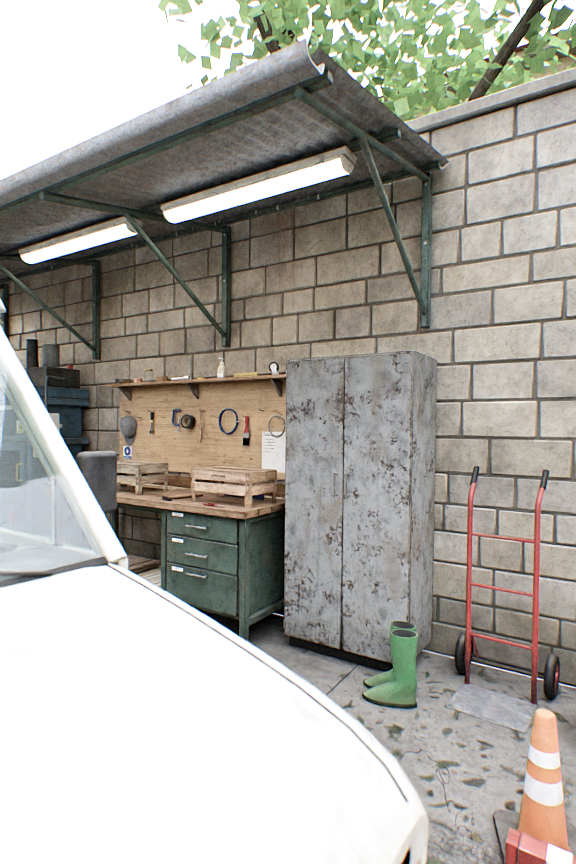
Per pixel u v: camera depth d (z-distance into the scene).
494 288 2.888
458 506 3.009
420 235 3.111
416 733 2.279
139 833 0.590
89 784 0.629
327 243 3.448
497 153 2.862
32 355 4.692
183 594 3.291
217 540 3.131
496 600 2.899
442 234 3.032
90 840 0.564
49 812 0.581
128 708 0.767
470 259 2.949
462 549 2.995
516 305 2.819
